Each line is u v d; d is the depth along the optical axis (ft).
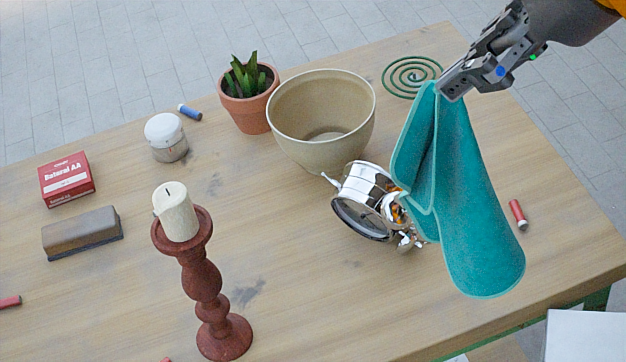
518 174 4.005
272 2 9.828
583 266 3.570
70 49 9.772
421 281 3.645
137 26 9.889
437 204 2.664
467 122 2.252
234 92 4.319
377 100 4.512
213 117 4.593
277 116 4.171
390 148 4.244
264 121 4.369
